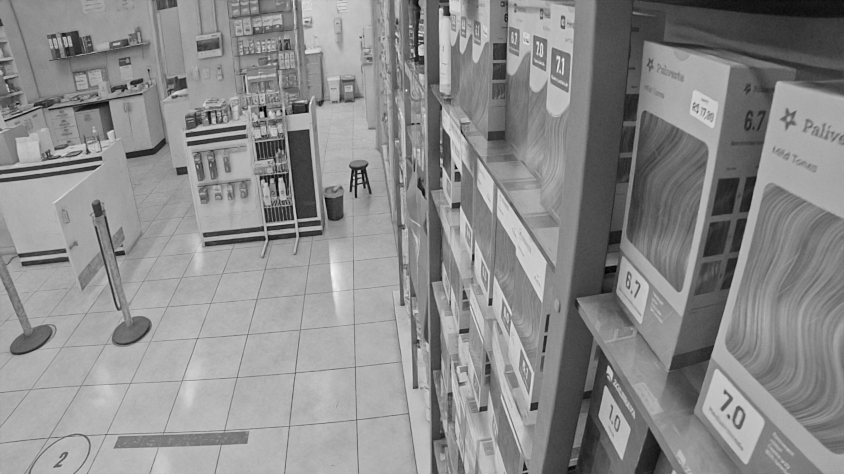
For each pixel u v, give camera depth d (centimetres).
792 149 16.2
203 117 388.3
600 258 32.4
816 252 15.6
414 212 140.8
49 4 620.2
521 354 54.5
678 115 23.9
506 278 60.8
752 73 19.7
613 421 33.1
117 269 300.9
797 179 16.1
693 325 25.2
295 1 540.8
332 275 384.3
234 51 555.8
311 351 306.4
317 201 431.1
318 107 875.7
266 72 369.8
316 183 424.6
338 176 569.4
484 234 69.1
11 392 262.5
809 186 15.6
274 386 278.7
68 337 311.2
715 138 21.0
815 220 15.5
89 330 319.1
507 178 62.5
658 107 25.7
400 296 321.6
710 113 21.2
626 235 30.7
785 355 17.3
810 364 16.1
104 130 661.0
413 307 238.7
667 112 24.9
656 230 27.0
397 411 262.7
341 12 862.3
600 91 27.8
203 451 234.5
